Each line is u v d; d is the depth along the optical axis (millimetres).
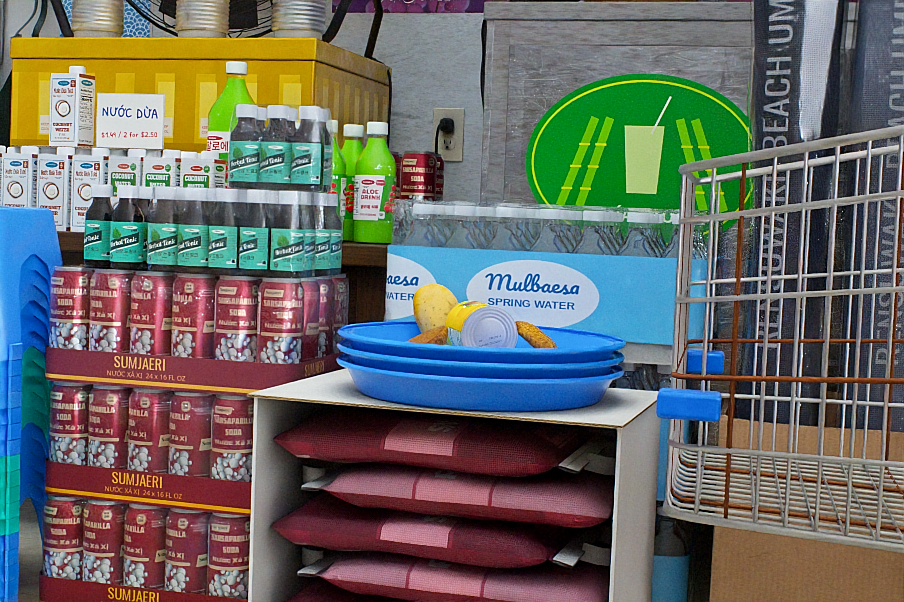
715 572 1776
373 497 1680
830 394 2073
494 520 1691
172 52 2589
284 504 1791
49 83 2662
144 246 2042
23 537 2425
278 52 2533
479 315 1777
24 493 2059
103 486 1979
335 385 1805
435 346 1595
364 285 2272
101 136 2471
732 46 2159
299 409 1822
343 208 2330
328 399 1669
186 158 2330
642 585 1799
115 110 2464
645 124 2187
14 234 2003
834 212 1192
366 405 1644
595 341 1839
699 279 1883
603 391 1714
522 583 1643
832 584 1737
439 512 1661
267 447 1728
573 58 2212
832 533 1229
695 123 2166
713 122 2159
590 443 1781
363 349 1686
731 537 1768
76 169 2385
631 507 1666
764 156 1204
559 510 1616
